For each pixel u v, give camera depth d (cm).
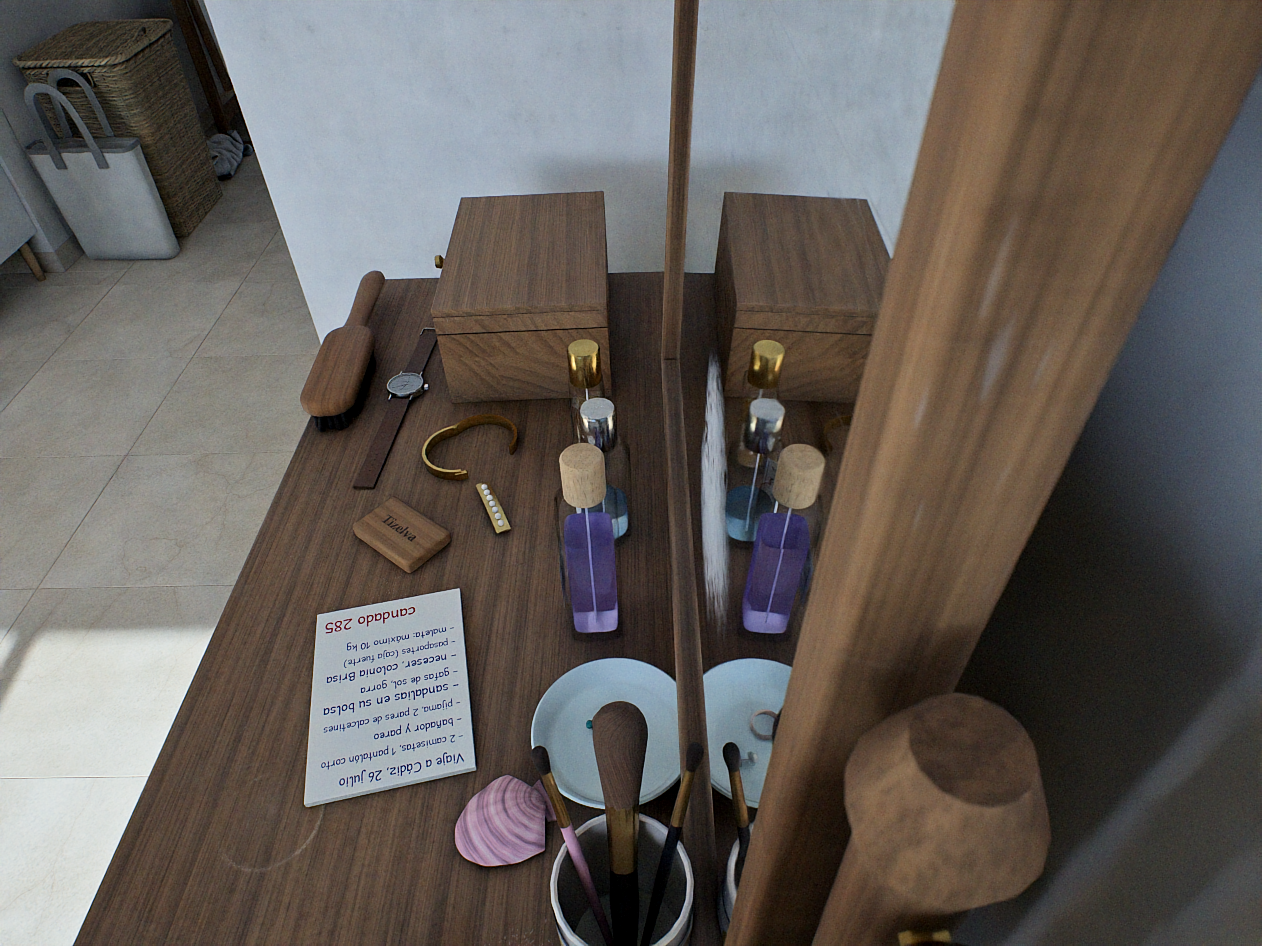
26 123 244.8
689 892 37.3
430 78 97.6
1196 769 20.9
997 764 10.4
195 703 56.3
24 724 141.9
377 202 108.1
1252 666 18.9
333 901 46.6
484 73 97.2
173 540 172.8
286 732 54.5
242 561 167.8
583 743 52.5
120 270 259.6
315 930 45.5
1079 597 26.4
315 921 45.9
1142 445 22.9
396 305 93.5
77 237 258.8
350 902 46.6
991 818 10.1
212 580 164.4
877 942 13.2
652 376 82.1
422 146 103.1
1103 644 25.1
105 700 144.9
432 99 99.2
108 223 254.1
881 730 11.7
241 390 210.8
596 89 98.4
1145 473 22.8
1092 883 26.0
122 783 133.4
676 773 49.4
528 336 75.0
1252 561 18.8
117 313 240.5
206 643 153.2
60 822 128.9
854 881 13.0
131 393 211.4
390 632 59.5
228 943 45.2
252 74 97.3
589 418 57.6
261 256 263.3
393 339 88.5
